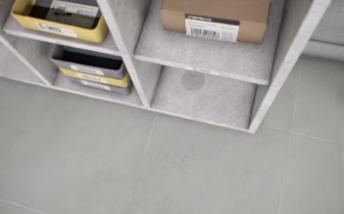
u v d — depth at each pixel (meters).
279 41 0.629
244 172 0.949
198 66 0.654
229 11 0.609
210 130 1.000
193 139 0.995
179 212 0.927
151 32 0.689
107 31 0.699
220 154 0.973
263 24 0.596
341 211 0.893
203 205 0.928
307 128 0.977
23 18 0.671
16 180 0.998
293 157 0.952
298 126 0.981
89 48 0.701
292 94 1.016
